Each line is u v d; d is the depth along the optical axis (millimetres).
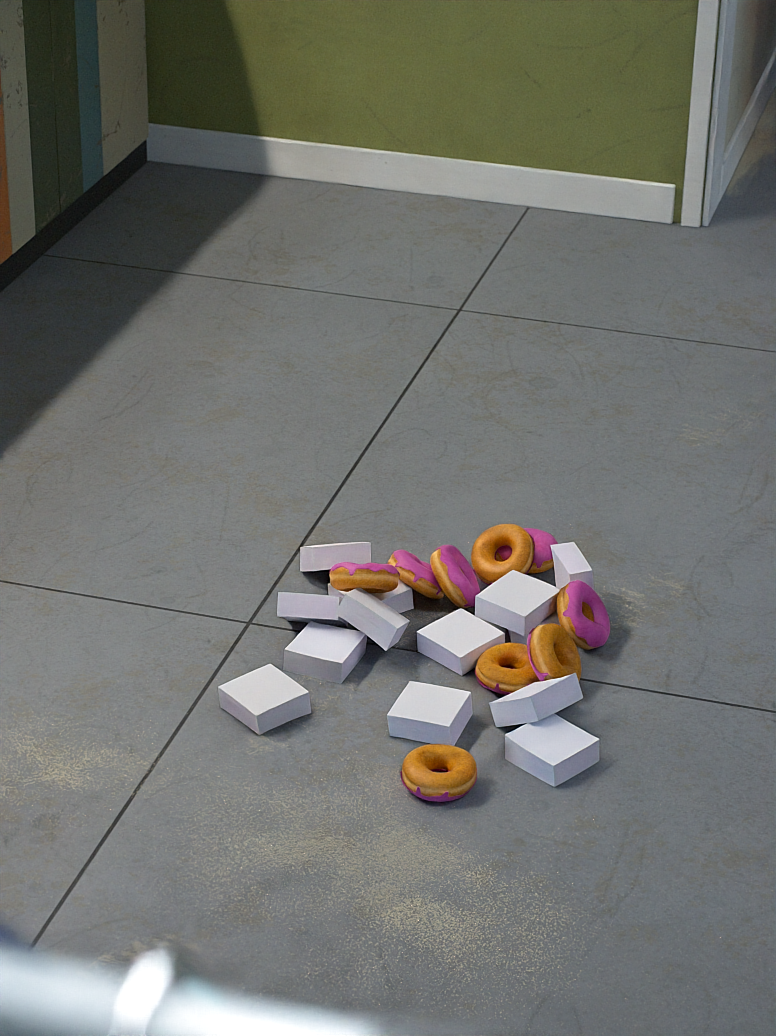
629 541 3710
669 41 4752
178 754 3167
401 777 3096
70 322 4419
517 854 2984
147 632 3442
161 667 3359
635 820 3053
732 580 3607
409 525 3744
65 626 3453
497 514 3781
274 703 3213
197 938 2825
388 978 2766
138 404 4114
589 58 4816
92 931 2833
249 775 3127
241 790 3096
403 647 3418
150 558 3635
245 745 3189
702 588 3584
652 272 4685
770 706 3297
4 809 3049
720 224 4922
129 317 4444
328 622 3447
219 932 2836
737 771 3155
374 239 4813
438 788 3056
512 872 2951
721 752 3194
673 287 4619
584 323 4457
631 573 3621
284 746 3188
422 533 3721
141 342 4345
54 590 3544
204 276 4626
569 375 4251
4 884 2911
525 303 4537
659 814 3065
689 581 3602
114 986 460
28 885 2910
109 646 3406
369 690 3315
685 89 4789
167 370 4239
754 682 3352
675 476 3909
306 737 3208
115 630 3446
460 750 3116
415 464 3931
